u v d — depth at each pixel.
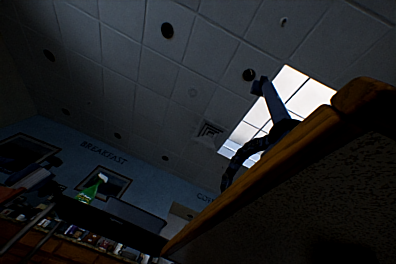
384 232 0.187
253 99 2.130
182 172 3.616
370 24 1.472
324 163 0.147
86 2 1.907
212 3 1.615
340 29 1.527
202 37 1.821
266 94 0.562
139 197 3.101
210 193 3.847
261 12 1.570
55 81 2.804
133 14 1.852
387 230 0.183
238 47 1.801
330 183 0.161
